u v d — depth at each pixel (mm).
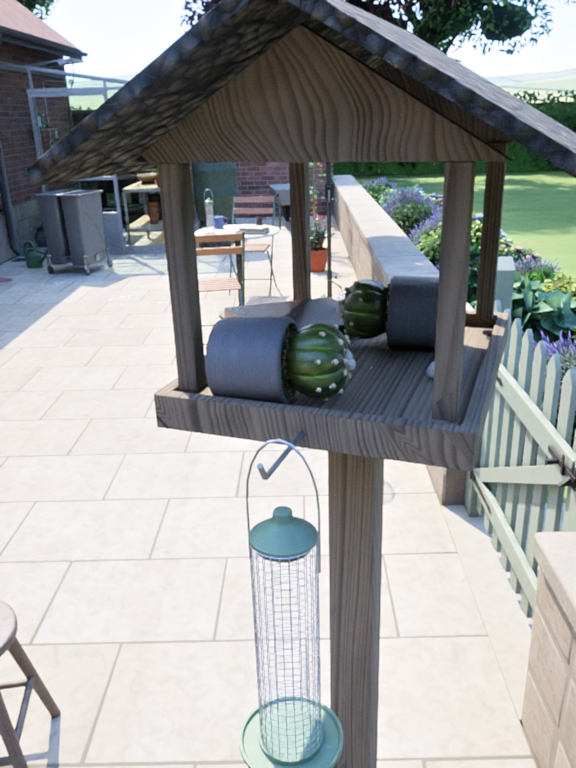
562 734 1613
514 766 1800
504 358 2432
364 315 831
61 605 2450
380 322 836
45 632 2322
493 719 1941
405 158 553
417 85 849
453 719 1944
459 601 2411
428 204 7952
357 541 883
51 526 2929
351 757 1025
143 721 1967
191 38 508
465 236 557
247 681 2095
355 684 971
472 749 1852
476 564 2603
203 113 598
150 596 2482
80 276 7639
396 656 2175
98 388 4425
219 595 2478
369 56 850
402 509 2979
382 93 542
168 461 3455
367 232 6043
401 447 624
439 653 2182
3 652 1633
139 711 2001
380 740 1886
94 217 7649
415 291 816
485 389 686
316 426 647
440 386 610
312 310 942
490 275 893
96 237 7736
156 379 4548
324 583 2523
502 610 2360
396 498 3065
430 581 2518
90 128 563
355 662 957
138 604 2443
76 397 4292
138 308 6275
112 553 2735
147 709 2007
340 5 518
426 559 2642
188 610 2406
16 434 3802
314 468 3346
